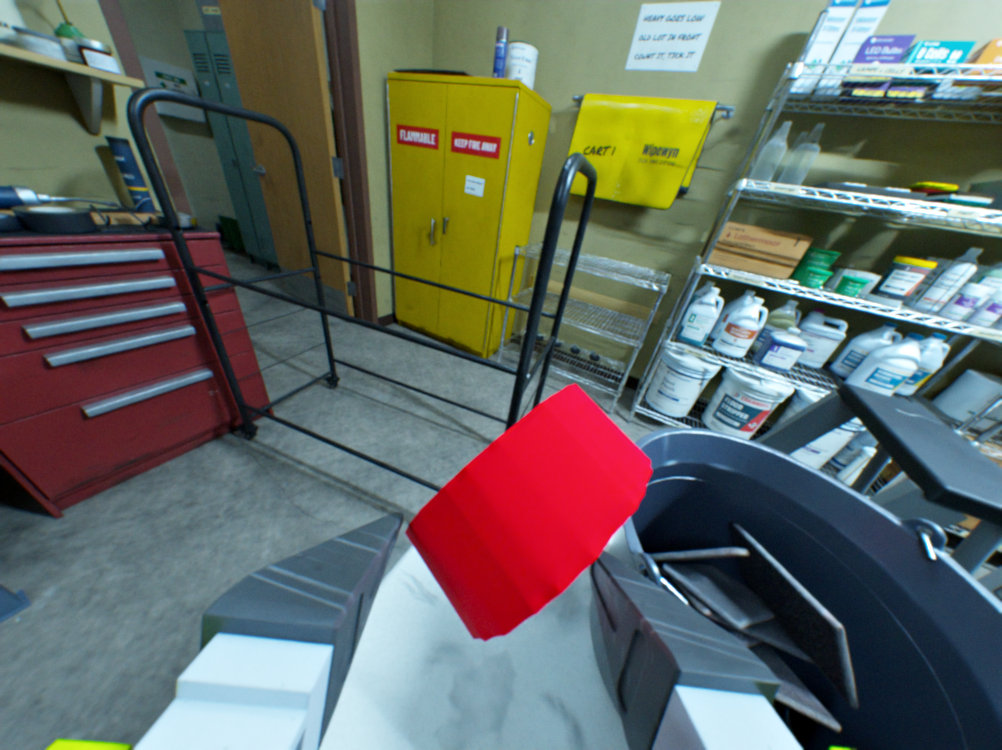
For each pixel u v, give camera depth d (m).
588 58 1.737
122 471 1.163
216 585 0.953
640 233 1.954
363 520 1.193
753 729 0.065
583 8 1.666
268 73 1.958
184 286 1.087
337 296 2.511
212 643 0.060
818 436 0.809
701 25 1.495
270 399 1.674
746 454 0.388
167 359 1.119
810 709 0.260
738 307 1.704
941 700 0.249
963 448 0.571
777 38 1.406
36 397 0.899
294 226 2.437
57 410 0.942
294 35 1.752
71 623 0.838
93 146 1.097
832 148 1.458
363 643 0.341
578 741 0.305
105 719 0.715
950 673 0.252
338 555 0.087
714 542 0.436
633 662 0.086
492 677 0.334
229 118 2.638
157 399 1.136
